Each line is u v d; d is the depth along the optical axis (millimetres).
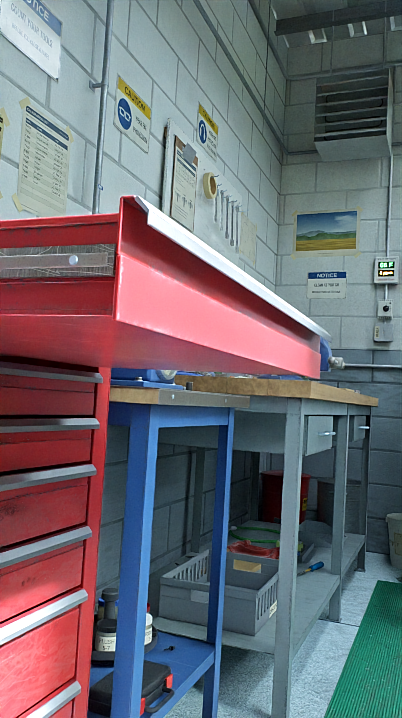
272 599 1884
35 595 880
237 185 3179
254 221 3477
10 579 827
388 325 3610
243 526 3231
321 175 3891
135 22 2109
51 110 1687
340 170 3849
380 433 3628
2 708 820
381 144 3436
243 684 1808
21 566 851
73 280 356
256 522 3362
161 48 2303
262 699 1724
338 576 2378
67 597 943
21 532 846
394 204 3710
